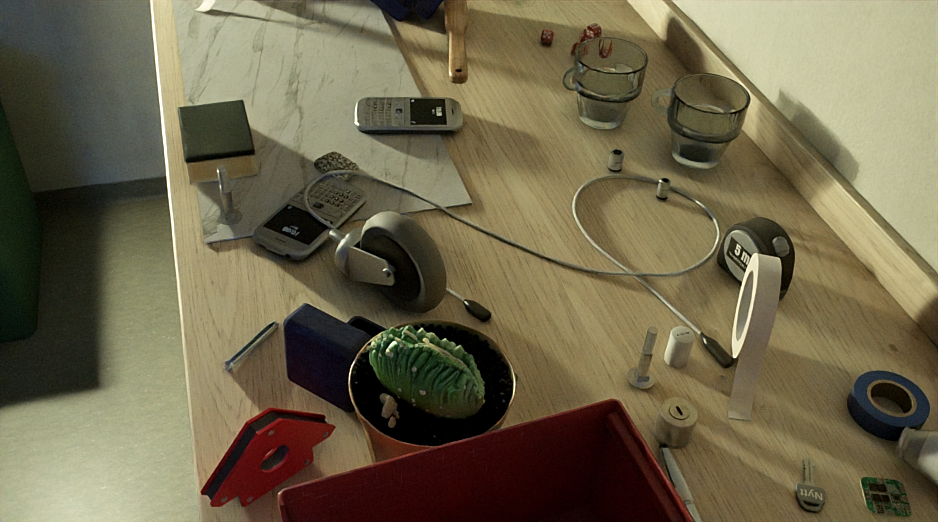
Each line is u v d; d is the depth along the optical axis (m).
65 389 1.906
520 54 1.227
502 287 0.891
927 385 0.824
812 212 1.003
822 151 0.999
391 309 0.861
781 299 0.896
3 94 2.095
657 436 0.762
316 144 1.047
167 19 1.250
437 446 0.595
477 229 0.954
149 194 2.376
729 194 1.020
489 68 1.196
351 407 0.728
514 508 0.673
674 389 0.805
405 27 1.267
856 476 0.746
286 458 0.702
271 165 1.013
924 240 0.873
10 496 1.713
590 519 0.700
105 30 2.066
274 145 1.041
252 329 0.833
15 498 1.711
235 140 0.987
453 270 0.905
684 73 1.212
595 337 0.847
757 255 0.804
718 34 1.161
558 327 0.854
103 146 2.253
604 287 0.898
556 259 0.919
